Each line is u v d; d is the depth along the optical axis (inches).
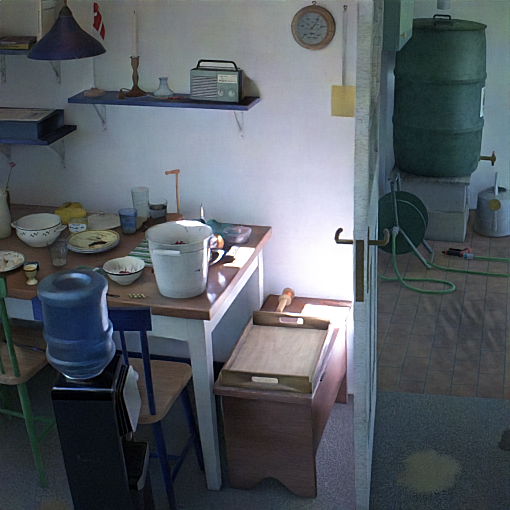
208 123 138.97
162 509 116.15
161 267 112.55
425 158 218.70
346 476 128.91
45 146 140.57
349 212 142.67
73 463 93.09
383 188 246.78
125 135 139.78
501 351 170.82
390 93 241.23
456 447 138.62
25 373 113.36
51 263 121.31
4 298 114.09
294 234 143.93
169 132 139.50
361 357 110.80
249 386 116.79
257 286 141.82
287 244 144.45
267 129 139.08
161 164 141.05
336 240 108.41
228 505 119.13
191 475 124.83
